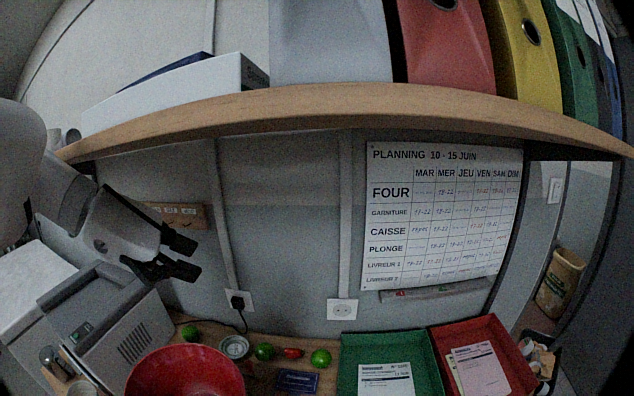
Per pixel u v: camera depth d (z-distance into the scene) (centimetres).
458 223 42.5
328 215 47.7
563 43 6.7
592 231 61.2
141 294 44.5
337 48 11.3
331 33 11.1
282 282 53.9
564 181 34.3
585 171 72.5
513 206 38.9
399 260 46.6
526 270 43.0
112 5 40.4
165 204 51.8
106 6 40.6
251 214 50.3
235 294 57.1
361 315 53.5
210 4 37.8
